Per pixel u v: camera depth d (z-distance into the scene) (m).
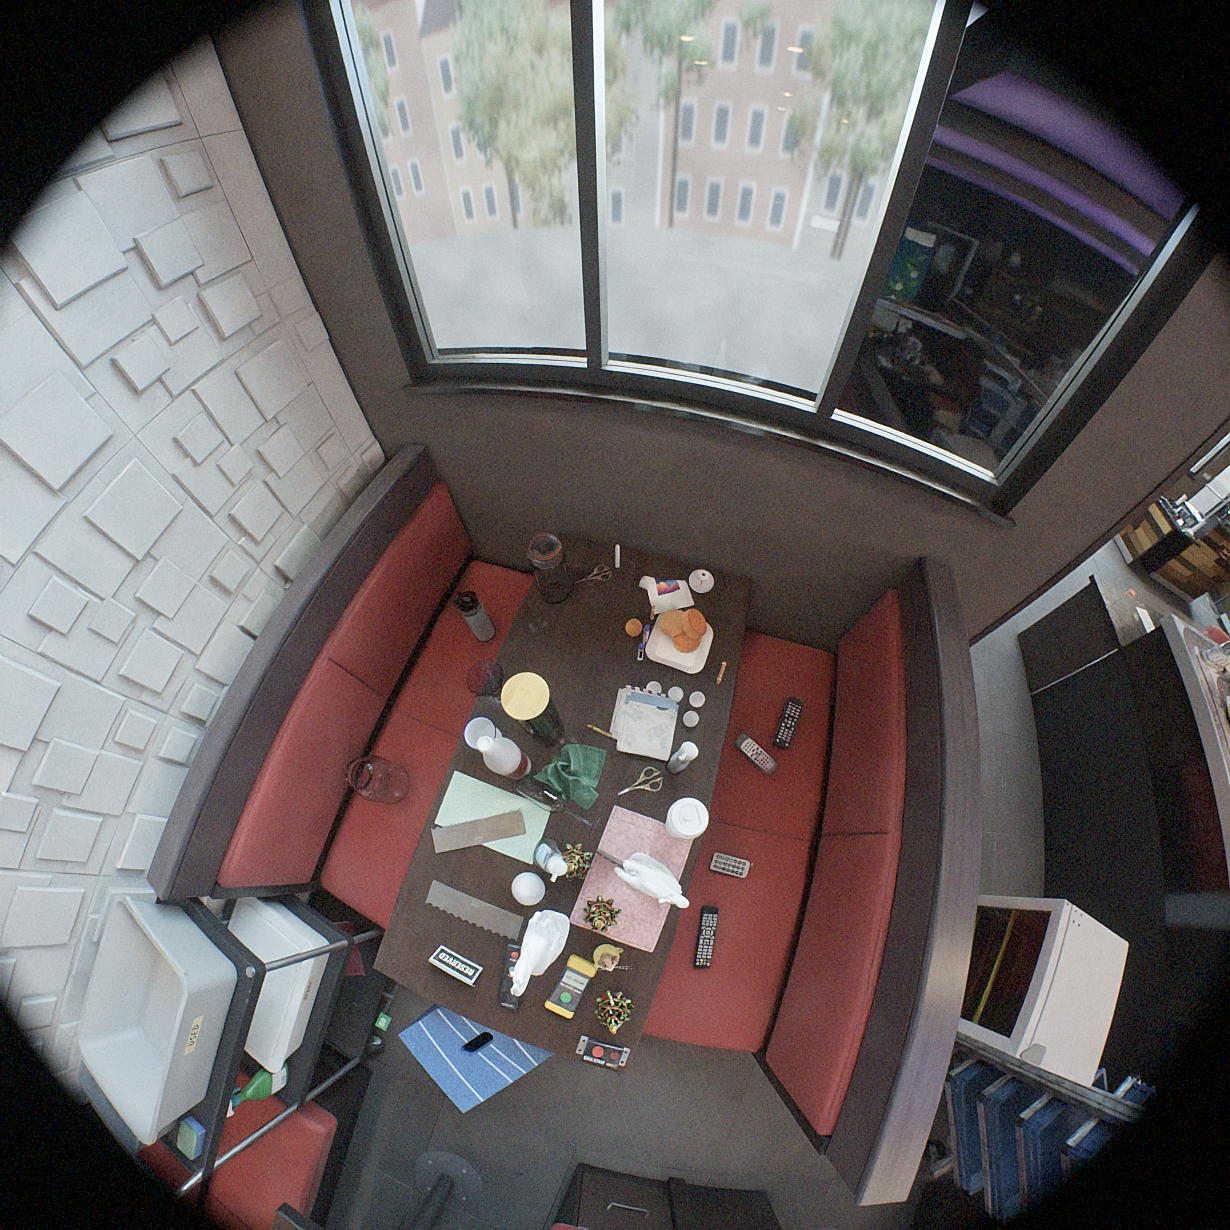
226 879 0.620
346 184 0.444
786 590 1.257
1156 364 0.258
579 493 1.177
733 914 0.996
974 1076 0.610
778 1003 0.855
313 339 0.767
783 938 0.944
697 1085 0.961
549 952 0.662
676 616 1.133
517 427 1.010
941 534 0.829
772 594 1.299
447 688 1.374
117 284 0.268
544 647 1.144
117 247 0.229
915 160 0.276
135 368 0.375
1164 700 0.825
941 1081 0.314
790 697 1.319
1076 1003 0.410
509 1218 0.589
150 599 0.558
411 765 1.228
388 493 1.050
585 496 1.181
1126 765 0.955
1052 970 0.483
